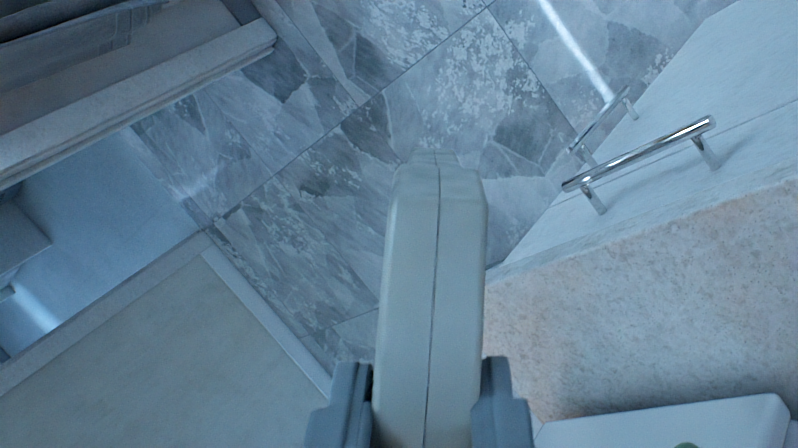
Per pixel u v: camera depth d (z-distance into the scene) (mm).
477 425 191
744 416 474
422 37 1706
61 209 3409
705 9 1329
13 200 3660
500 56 1623
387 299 199
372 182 2110
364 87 1902
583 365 593
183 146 2531
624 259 504
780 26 832
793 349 474
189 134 2467
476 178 238
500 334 627
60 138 1495
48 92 1521
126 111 1620
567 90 1584
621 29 1436
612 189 684
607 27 1449
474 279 206
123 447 2390
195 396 2595
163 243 3057
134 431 2427
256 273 2788
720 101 714
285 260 2620
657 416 535
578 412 634
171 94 1732
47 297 4277
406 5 1676
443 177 234
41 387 2291
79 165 3041
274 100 2125
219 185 2557
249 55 1916
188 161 2571
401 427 197
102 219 3235
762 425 458
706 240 460
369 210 2194
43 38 1244
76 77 1570
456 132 1825
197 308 2704
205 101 2307
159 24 1745
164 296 2638
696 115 725
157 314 2601
